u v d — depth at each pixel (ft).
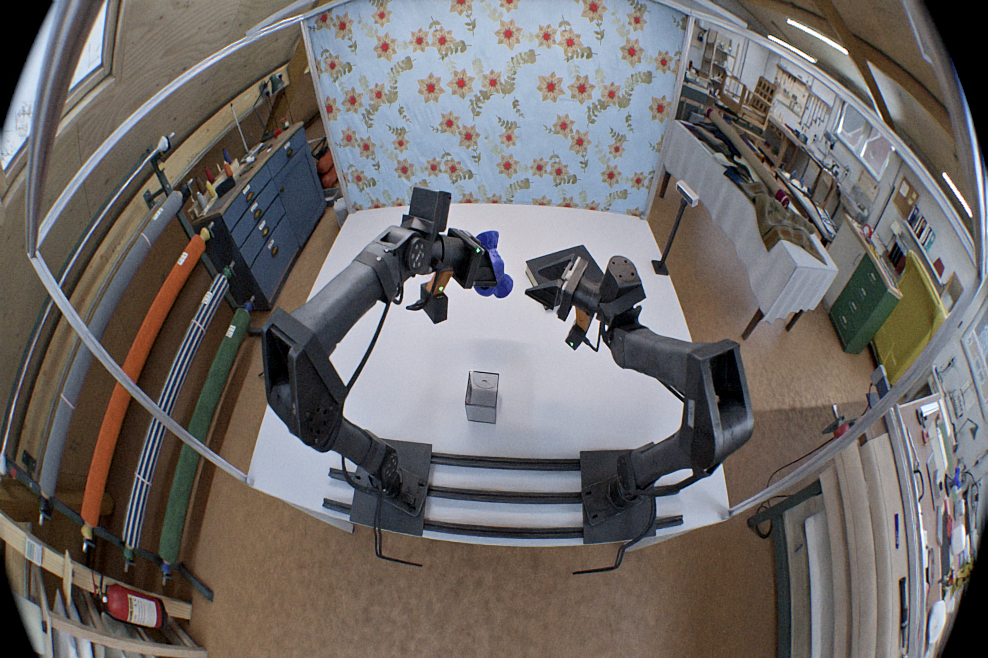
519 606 3.594
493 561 3.943
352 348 2.896
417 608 3.580
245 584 3.395
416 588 3.732
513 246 3.582
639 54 2.397
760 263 4.790
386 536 4.113
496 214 3.932
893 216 3.875
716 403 0.926
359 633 3.313
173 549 2.616
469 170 3.732
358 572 3.799
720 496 1.995
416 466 2.219
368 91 2.930
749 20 9.559
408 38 2.508
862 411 4.143
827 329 5.811
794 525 2.758
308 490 2.167
